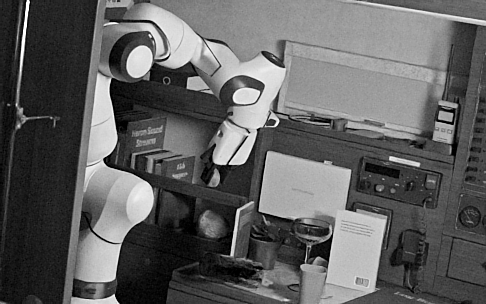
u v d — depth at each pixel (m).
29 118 2.239
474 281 3.458
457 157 3.446
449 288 3.492
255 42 3.937
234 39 3.967
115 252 2.940
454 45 3.506
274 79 3.128
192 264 3.390
